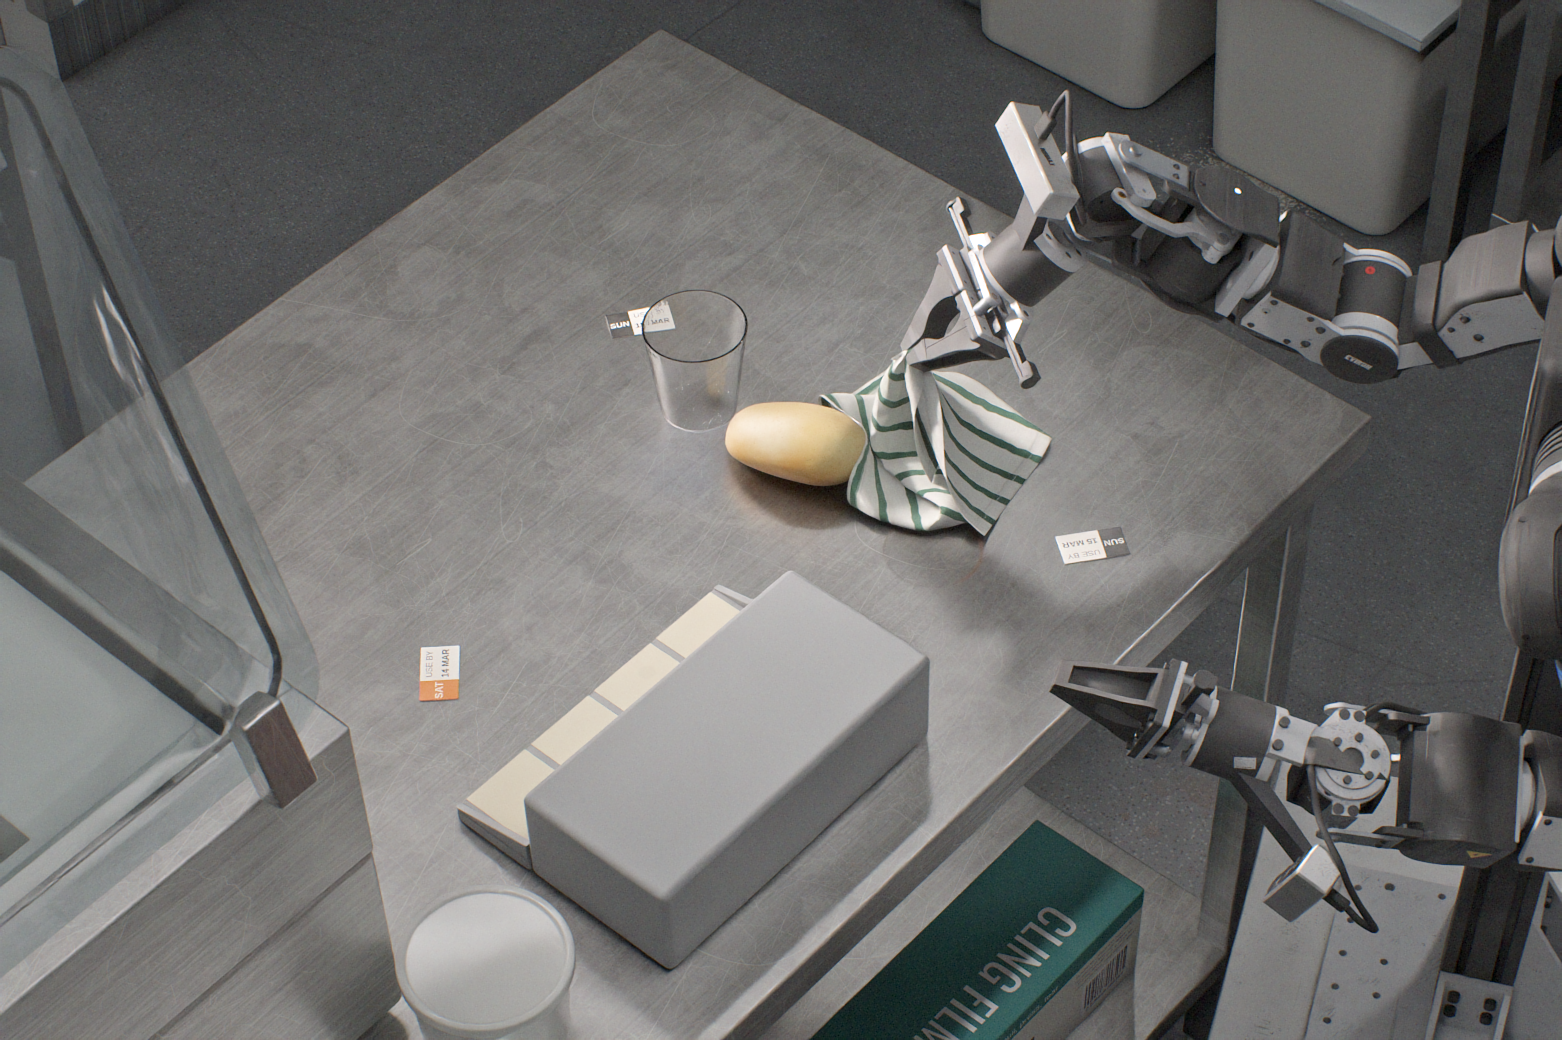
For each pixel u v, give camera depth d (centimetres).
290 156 401.9
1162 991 288.1
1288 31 374.7
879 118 404.9
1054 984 274.6
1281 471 236.5
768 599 217.2
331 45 417.5
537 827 206.7
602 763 207.5
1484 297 215.6
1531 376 370.9
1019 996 273.1
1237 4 378.0
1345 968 255.5
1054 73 410.7
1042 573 229.9
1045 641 225.4
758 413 234.7
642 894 201.6
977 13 419.7
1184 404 241.5
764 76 411.1
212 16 422.6
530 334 248.0
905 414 237.1
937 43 415.4
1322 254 222.4
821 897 210.3
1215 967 290.0
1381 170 379.2
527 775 215.9
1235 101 389.2
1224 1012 254.0
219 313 381.8
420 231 256.6
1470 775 201.3
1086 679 202.2
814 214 257.2
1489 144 400.2
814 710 210.4
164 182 399.0
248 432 241.1
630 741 208.8
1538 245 214.5
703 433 240.2
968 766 217.7
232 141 404.2
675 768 207.2
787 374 244.4
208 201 396.2
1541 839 201.5
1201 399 241.9
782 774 206.7
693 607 226.2
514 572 230.7
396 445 239.8
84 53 414.3
